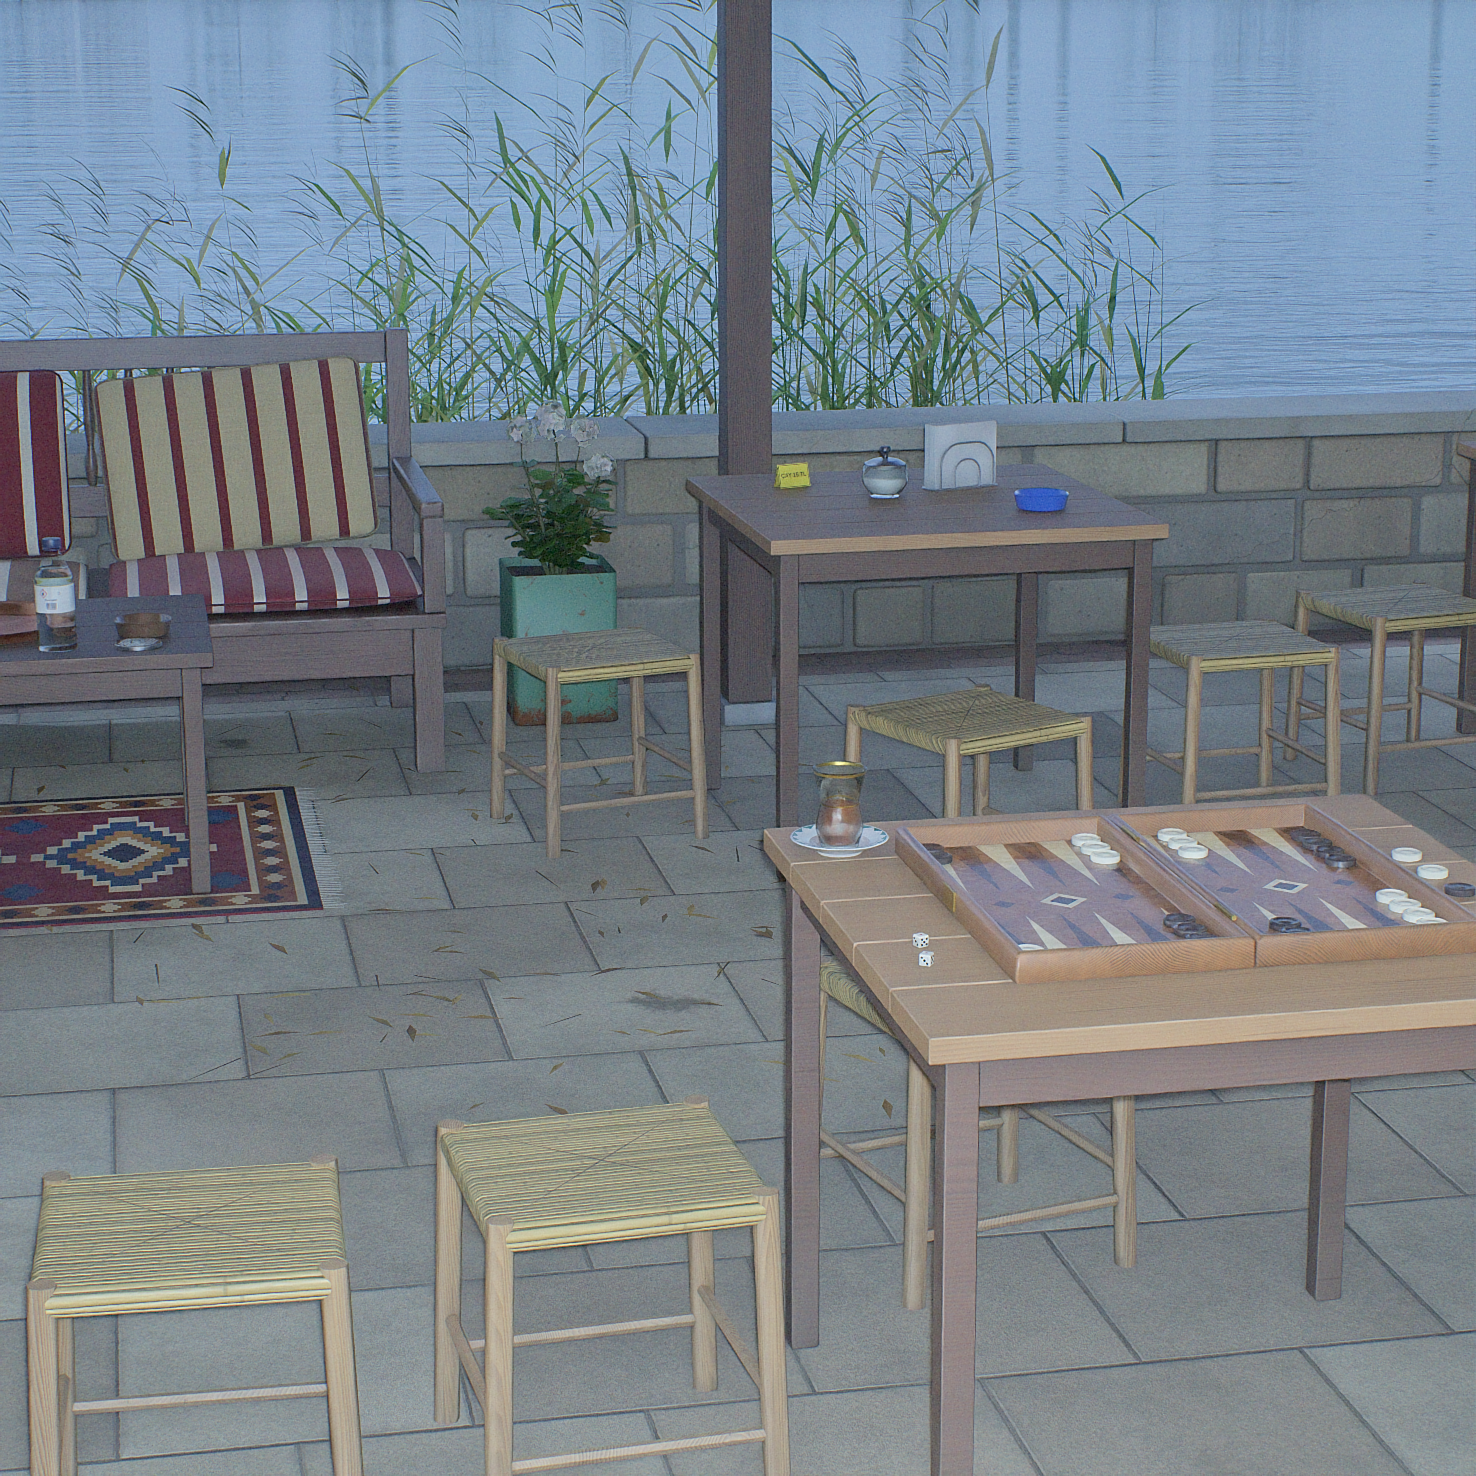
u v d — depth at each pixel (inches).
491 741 234.42
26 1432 135.81
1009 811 237.33
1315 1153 147.76
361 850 227.21
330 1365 118.97
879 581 293.45
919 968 119.60
